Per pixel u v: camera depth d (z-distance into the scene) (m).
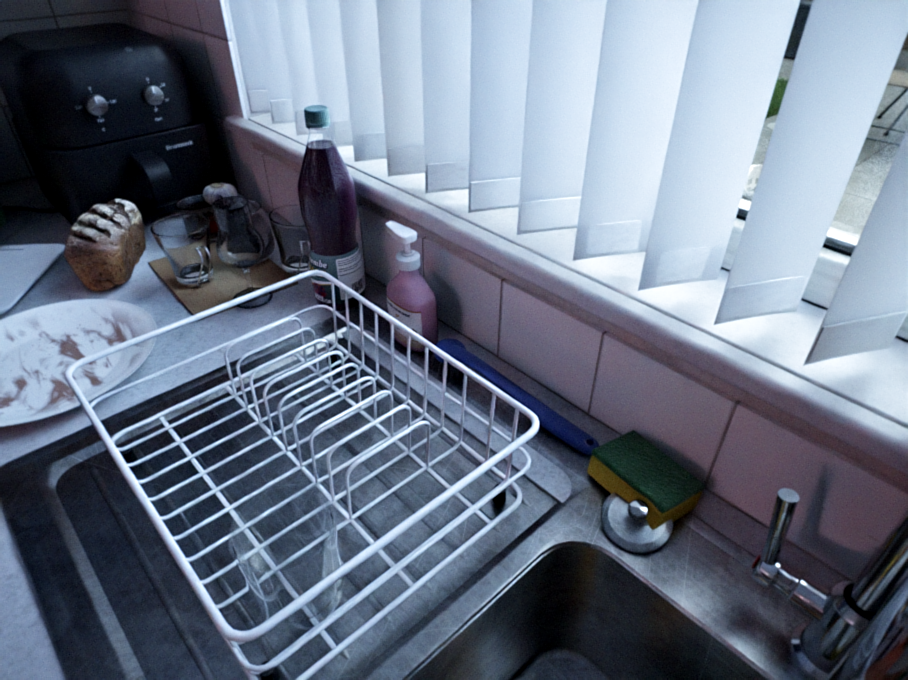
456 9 0.656
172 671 0.477
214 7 0.997
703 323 0.564
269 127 1.042
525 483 0.636
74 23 1.245
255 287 0.937
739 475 0.587
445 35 0.668
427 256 0.831
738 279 0.511
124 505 0.608
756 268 0.510
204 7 1.024
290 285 0.945
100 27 1.078
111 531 0.583
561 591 0.607
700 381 0.581
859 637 0.227
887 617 0.214
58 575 0.537
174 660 0.484
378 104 0.827
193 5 1.052
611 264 0.655
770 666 0.478
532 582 0.567
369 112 0.829
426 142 0.732
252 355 0.798
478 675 0.564
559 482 0.632
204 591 0.399
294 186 1.046
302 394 0.747
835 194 0.485
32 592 0.526
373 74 0.803
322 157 0.768
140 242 1.005
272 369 0.785
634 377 0.637
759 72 0.481
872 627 0.219
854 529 0.518
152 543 0.573
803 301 0.644
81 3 1.238
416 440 0.685
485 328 0.799
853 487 0.503
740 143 0.516
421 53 0.671
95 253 0.881
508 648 0.590
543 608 0.610
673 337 0.552
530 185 0.645
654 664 0.569
